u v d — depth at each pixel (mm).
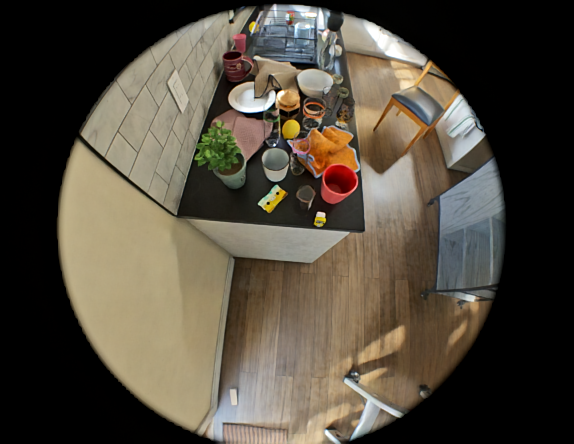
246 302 1406
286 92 681
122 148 375
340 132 738
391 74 2288
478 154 1541
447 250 1357
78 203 290
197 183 667
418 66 2386
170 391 619
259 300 1412
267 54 910
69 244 274
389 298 1429
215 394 1146
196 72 630
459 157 1654
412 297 1431
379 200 1685
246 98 793
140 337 479
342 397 1211
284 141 729
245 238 914
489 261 1091
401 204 1678
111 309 380
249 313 1383
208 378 1054
